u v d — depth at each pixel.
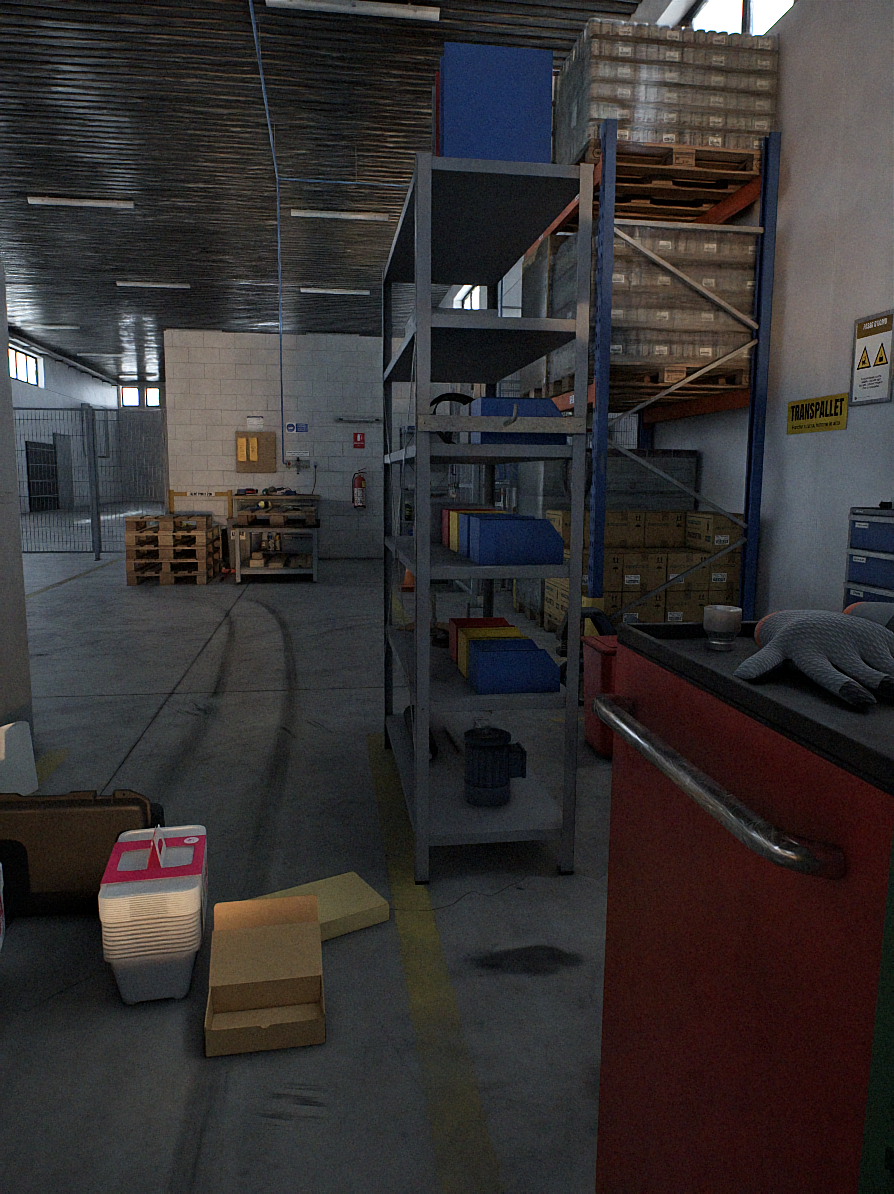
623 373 5.518
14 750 2.840
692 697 0.691
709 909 0.664
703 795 0.568
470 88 2.096
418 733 2.202
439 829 2.293
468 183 2.103
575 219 6.374
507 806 2.457
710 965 0.664
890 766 0.448
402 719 3.340
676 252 5.127
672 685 0.731
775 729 0.563
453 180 2.083
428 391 2.079
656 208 5.726
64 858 1.994
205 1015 1.606
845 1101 0.489
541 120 2.133
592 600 5.119
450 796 2.532
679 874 0.721
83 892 2.082
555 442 2.201
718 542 5.376
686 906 0.707
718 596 5.430
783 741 0.553
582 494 2.176
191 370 10.762
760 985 0.586
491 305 3.246
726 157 5.112
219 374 10.821
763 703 0.578
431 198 2.219
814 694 0.644
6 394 3.088
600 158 4.853
